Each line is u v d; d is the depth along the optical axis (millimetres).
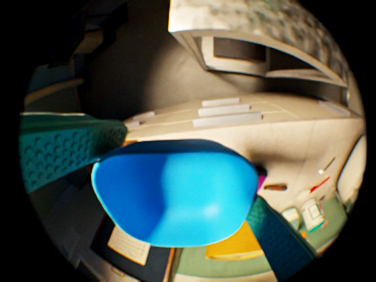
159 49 899
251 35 151
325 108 301
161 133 298
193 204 107
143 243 433
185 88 1066
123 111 1289
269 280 144
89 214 630
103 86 1156
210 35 192
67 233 339
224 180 92
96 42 733
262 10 101
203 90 1049
